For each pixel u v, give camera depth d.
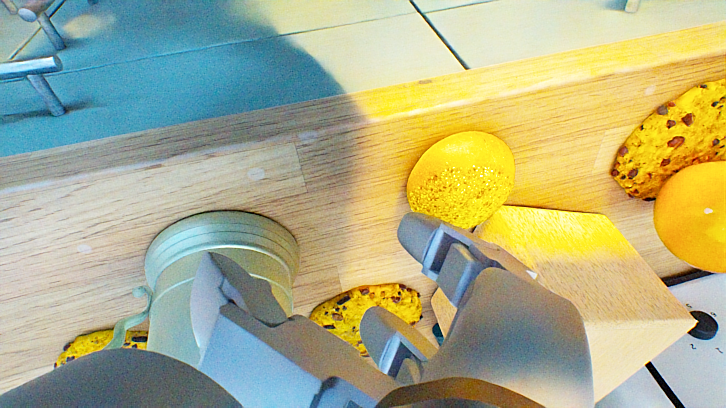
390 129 0.270
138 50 0.409
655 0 0.392
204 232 0.272
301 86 0.334
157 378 0.062
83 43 0.435
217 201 0.278
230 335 0.112
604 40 0.345
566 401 0.093
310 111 0.275
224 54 0.387
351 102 0.279
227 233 0.274
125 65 0.388
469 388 0.084
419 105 0.269
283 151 0.264
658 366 0.408
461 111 0.273
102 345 0.333
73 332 0.331
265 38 0.408
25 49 0.435
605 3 0.396
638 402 0.391
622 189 0.360
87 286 0.303
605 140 0.318
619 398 0.402
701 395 0.387
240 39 0.408
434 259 0.204
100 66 0.394
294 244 0.308
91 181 0.249
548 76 0.280
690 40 0.298
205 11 0.470
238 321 0.113
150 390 0.059
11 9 0.509
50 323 0.319
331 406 0.107
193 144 0.259
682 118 0.304
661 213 0.318
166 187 0.263
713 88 0.295
